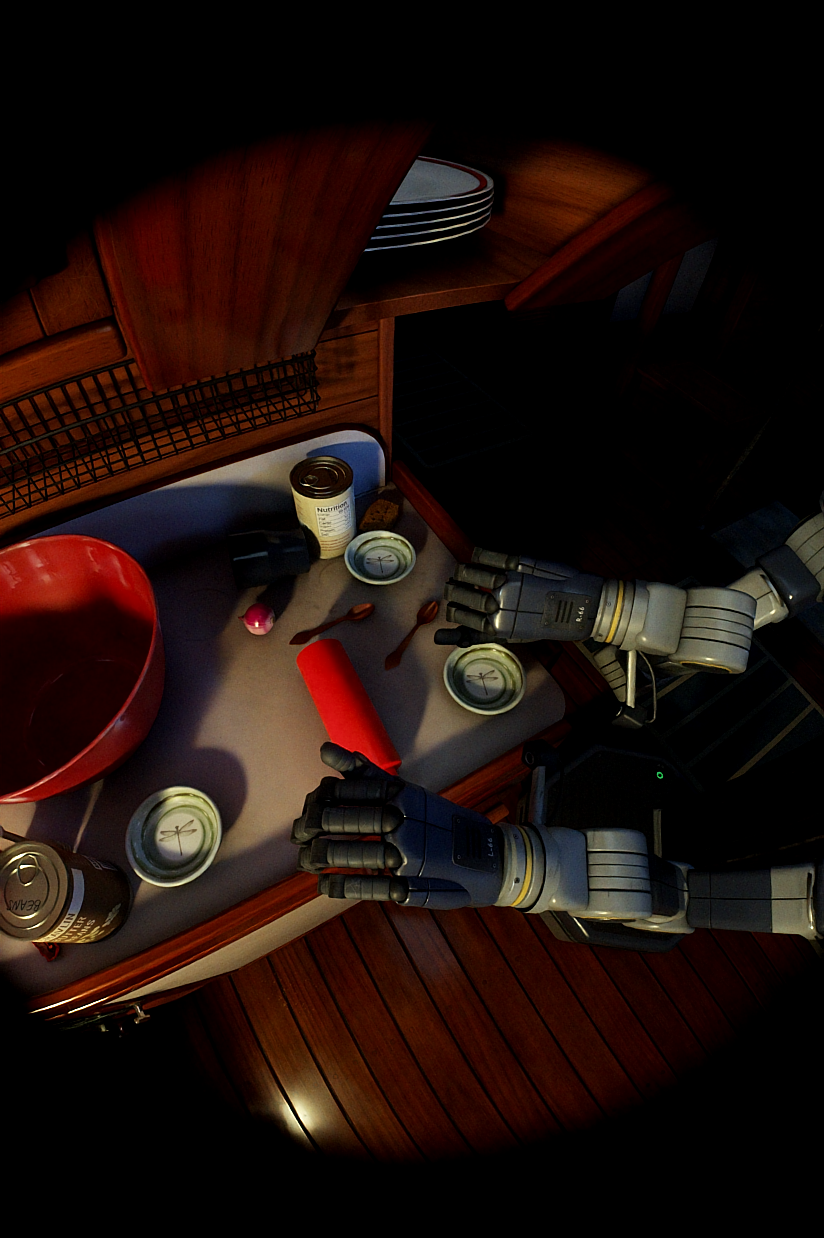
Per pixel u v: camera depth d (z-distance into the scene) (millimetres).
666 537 2026
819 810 631
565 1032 1065
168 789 448
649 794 1161
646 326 1830
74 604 510
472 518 2021
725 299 3139
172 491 553
